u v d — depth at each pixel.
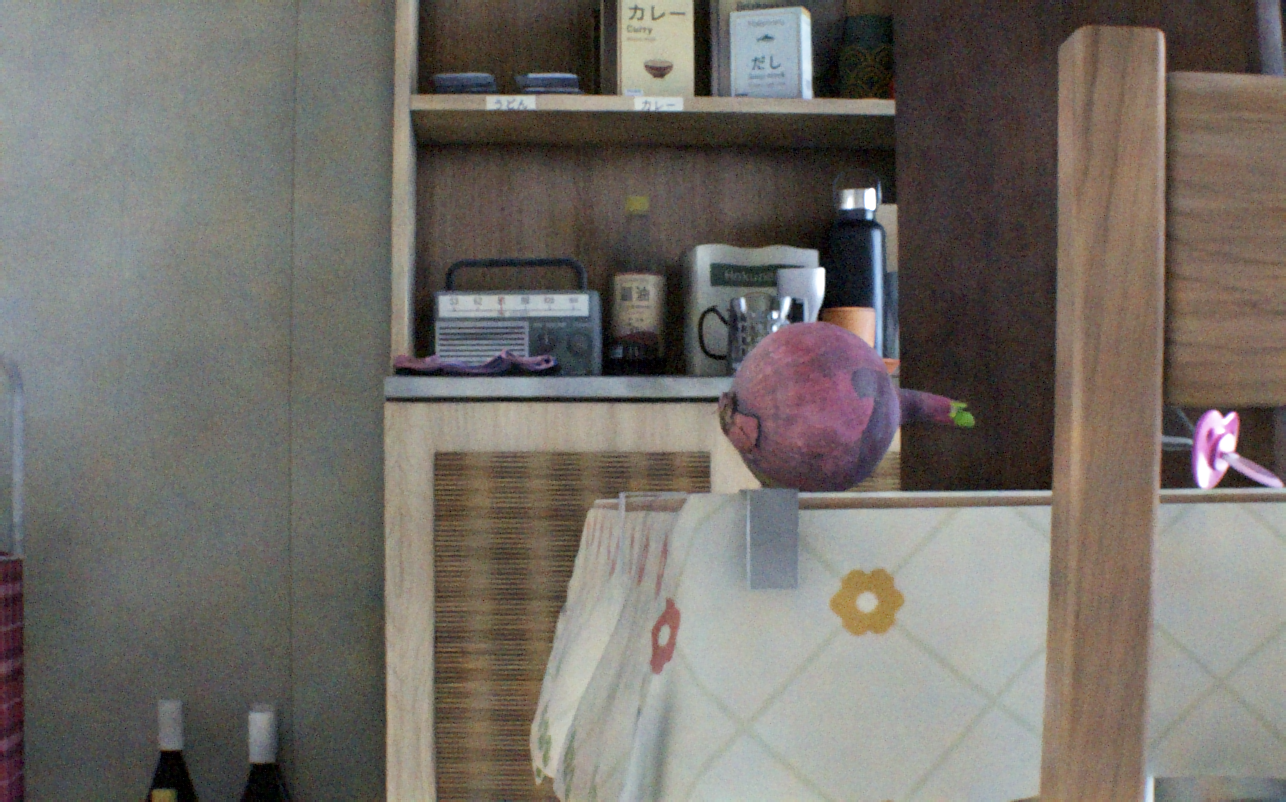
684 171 2.908
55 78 2.860
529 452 2.457
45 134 2.855
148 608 2.831
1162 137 0.619
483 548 2.446
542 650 2.445
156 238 2.859
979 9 1.048
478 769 2.432
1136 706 0.633
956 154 1.059
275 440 2.857
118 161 2.861
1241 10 0.917
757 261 2.774
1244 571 0.748
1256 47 0.910
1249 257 0.625
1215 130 0.621
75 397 2.839
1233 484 0.916
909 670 0.730
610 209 2.898
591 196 2.897
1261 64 0.909
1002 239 1.033
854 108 2.665
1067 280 0.630
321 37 2.891
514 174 2.890
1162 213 0.621
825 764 0.720
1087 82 0.615
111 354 2.846
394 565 2.441
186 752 2.824
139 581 2.832
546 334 2.739
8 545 2.821
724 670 0.726
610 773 0.768
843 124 2.737
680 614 0.728
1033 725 0.731
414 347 2.854
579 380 2.458
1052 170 1.008
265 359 2.862
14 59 2.857
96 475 2.836
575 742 0.877
